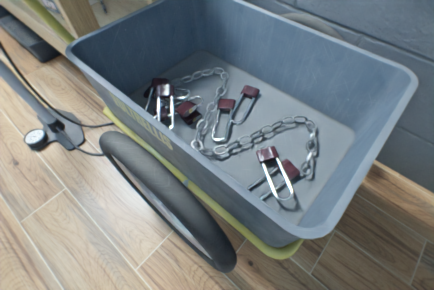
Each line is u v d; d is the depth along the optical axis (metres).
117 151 0.383
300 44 0.579
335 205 0.314
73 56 0.495
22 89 0.715
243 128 0.633
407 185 0.774
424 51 0.539
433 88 0.574
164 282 0.619
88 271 0.633
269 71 0.694
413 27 0.525
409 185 0.774
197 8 0.718
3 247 0.666
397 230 0.695
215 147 0.580
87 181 0.779
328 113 0.646
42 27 0.910
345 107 0.601
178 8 0.678
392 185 0.774
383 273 0.632
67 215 0.717
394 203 0.740
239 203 0.390
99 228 0.697
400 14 0.526
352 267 0.640
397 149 0.744
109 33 0.566
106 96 0.541
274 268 0.638
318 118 0.652
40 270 0.634
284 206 0.513
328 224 0.300
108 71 0.614
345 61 0.532
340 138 0.614
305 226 0.402
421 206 0.735
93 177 0.788
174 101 0.690
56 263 0.644
